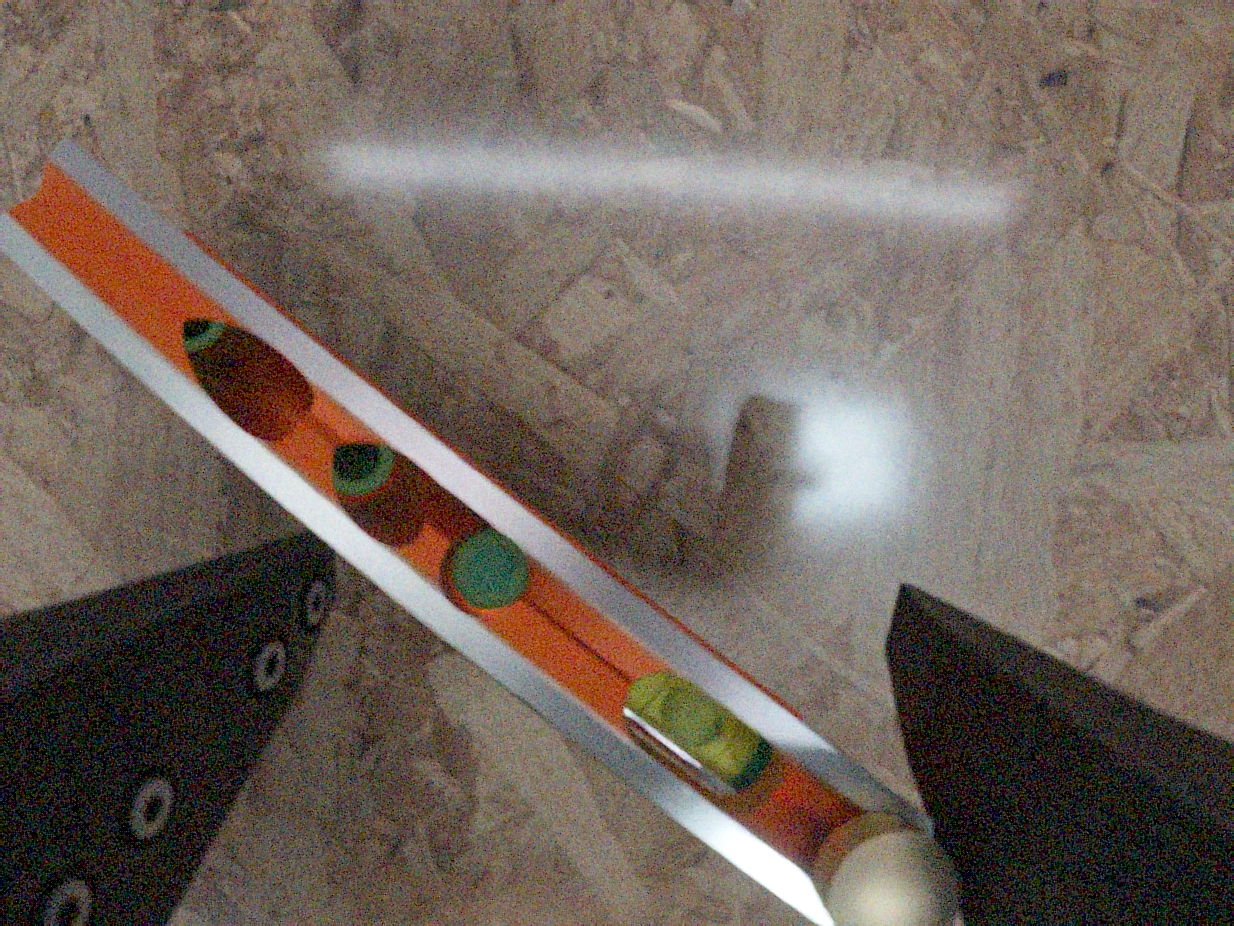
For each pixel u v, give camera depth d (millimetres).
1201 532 196
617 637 89
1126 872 56
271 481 90
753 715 87
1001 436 195
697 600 203
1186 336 190
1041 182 187
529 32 186
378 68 188
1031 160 186
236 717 81
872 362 194
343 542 89
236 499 203
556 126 189
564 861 213
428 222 193
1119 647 201
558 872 214
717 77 186
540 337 196
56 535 207
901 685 98
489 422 199
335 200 193
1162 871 53
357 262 195
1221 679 201
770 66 186
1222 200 185
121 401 201
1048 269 189
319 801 214
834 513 199
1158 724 63
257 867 217
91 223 96
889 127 186
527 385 197
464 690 208
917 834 78
